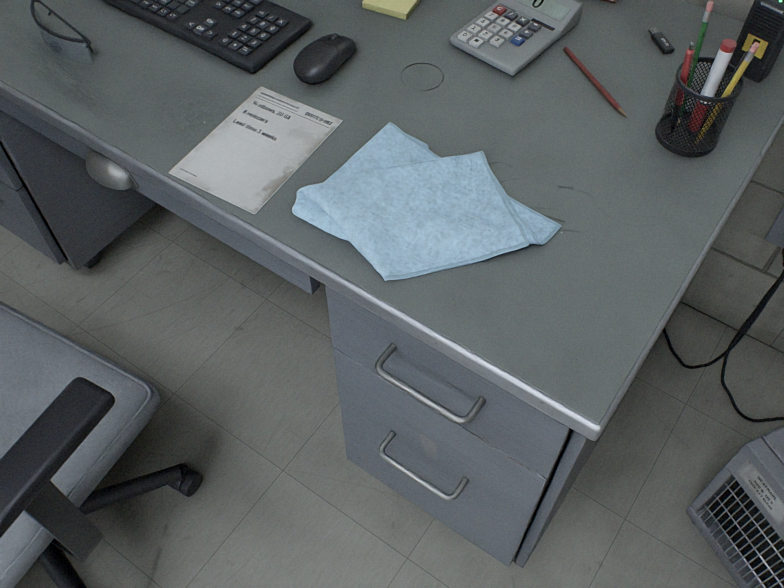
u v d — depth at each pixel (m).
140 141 1.011
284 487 1.502
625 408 1.602
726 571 1.407
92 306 1.757
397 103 1.055
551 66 1.102
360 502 1.484
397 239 0.898
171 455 1.542
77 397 0.867
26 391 1.108
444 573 1.405
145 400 1.112
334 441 1.559
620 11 1.179
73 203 1.550
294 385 1.635
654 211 0.938
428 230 0.905
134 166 1.000
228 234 1.002
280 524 1.459
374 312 0.881
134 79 1.086
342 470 1.523
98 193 1.595
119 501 1.400
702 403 1.609
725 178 0.971
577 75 1.090
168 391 1.627
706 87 0.958
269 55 1.096
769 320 1.638
